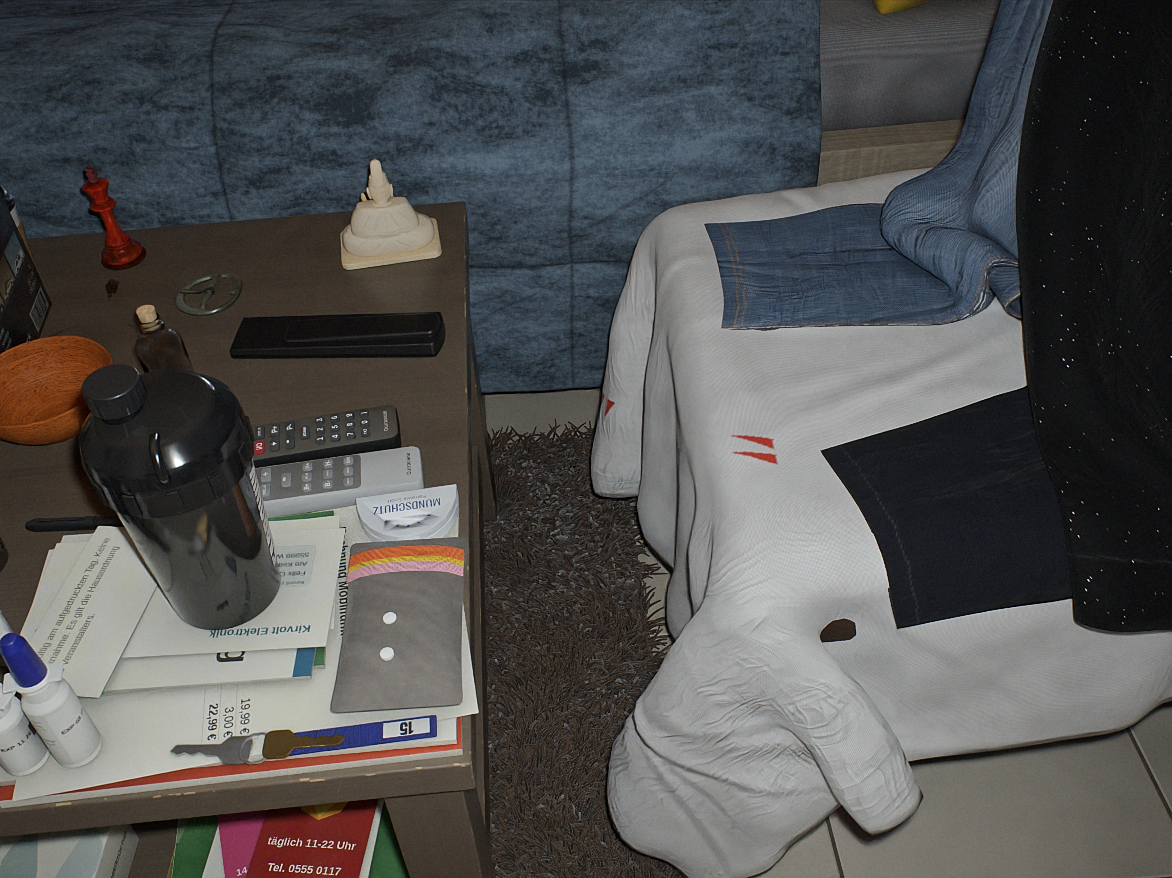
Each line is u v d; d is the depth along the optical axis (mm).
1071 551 797
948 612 819
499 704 1291
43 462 977
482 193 1321
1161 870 1126
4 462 980
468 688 767
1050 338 861
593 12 1305
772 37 1292
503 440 1585
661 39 1293
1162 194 765
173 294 1148
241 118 1279
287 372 1048
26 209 1325
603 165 1311
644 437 1202
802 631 819
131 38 1300
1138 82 795
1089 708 923
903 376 930
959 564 804
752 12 1289
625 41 1297
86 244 1224
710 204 1140
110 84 1278
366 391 1023
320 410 1007
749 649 827
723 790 950
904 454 860
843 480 842
